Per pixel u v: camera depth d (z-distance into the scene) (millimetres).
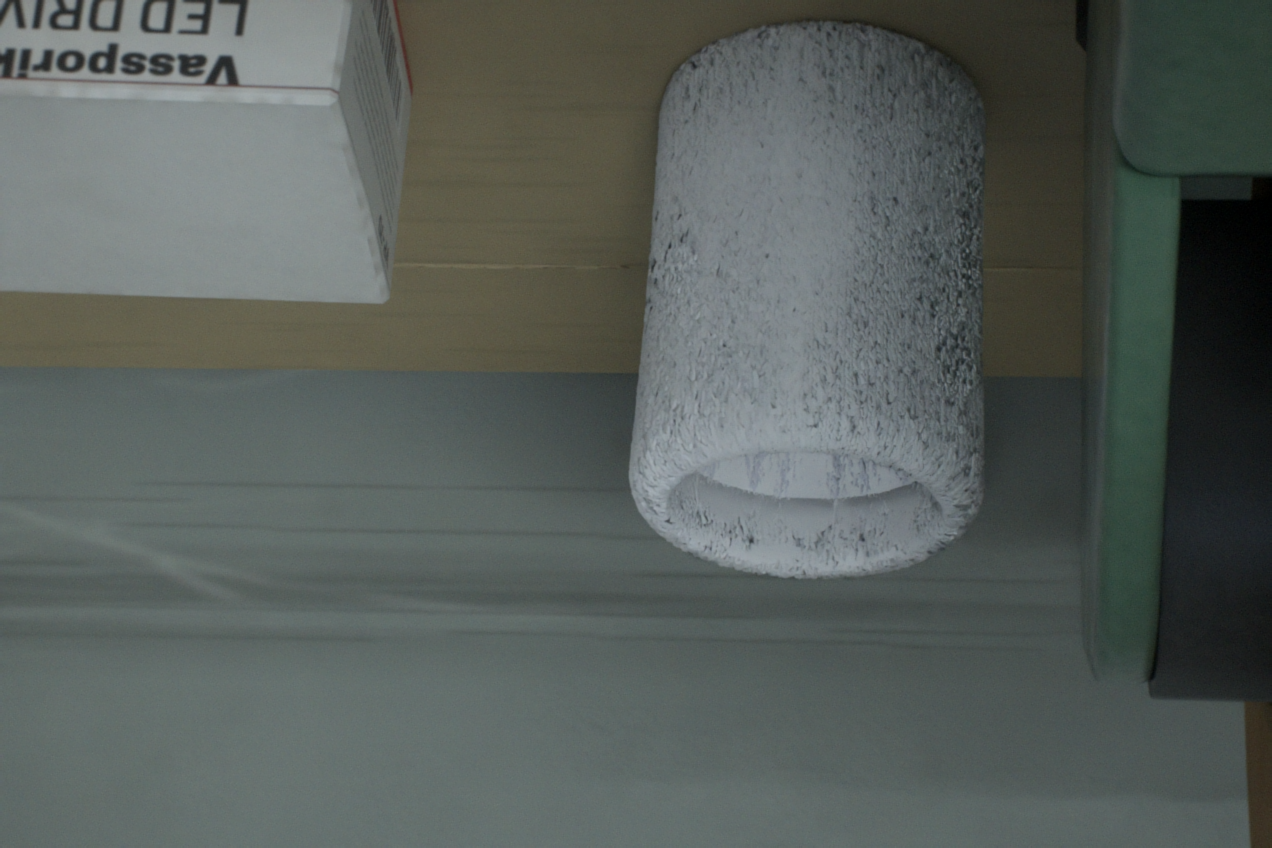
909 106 561
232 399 714
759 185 553
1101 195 427
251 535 699
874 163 553
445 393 710
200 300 669
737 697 672
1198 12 348
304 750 676
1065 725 663
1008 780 659
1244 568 425
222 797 673
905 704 668
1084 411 517
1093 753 660
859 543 576
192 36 522
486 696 677
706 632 679
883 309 542
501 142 608
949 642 673
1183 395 423
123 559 699
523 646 682
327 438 708
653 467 546
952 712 666
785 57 562
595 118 599
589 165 613
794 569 576
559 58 582
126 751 680
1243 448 421
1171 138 370
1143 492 411
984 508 685
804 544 578
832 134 555
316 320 674
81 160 536
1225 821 651
